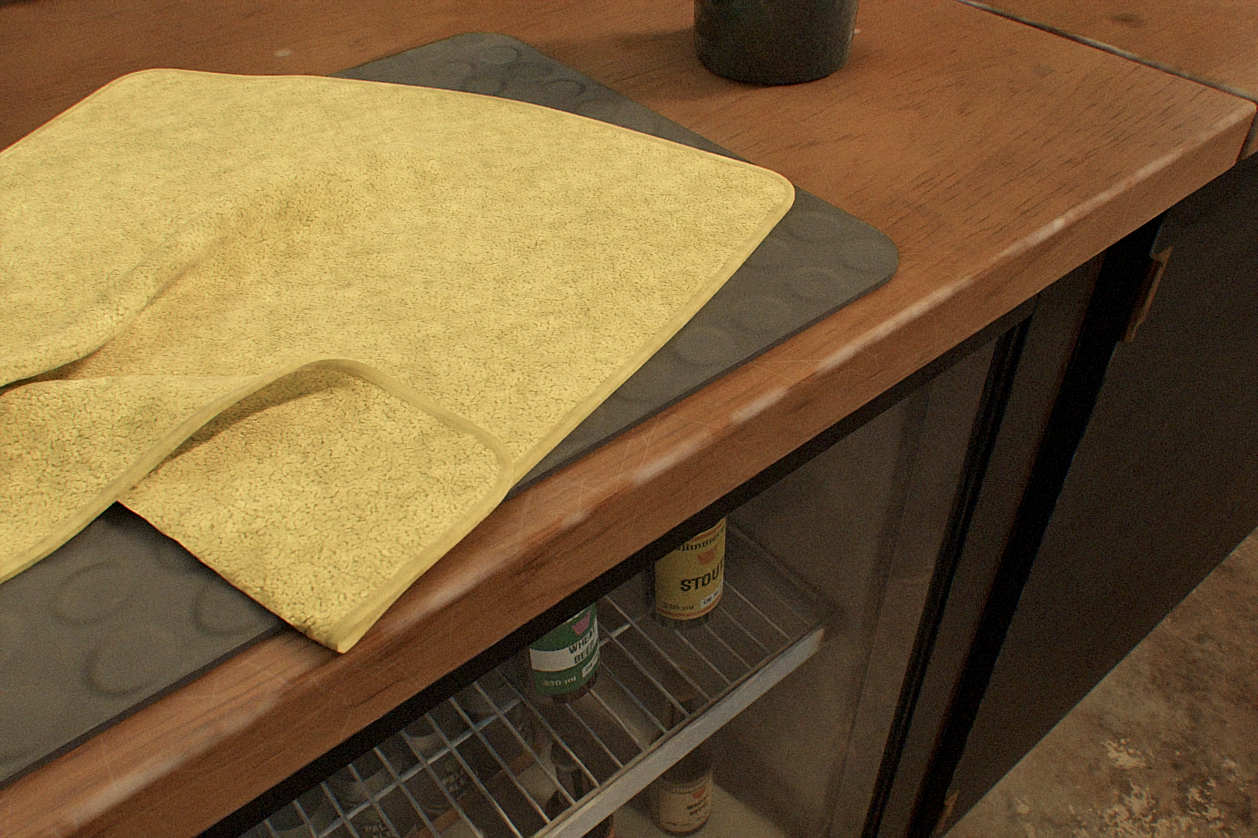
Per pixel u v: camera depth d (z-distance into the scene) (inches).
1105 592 36.81
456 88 18.89
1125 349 23.63
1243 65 19.27
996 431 21.90
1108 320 22.96
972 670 32.84
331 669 9.87
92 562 10.65
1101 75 19.06
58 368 12.88
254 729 9.57
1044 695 39.63
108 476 11.08
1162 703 49.88
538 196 15.81
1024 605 30.13
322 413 12.07
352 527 10.73
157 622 10.07
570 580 11.74
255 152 17.03
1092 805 46.13
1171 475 33.74
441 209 15.57
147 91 19.11
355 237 15.03
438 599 10.41
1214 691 50.32
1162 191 17.27
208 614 10.13
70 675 9.63
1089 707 49.80
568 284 14.05
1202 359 28.54
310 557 10.44
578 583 11.88
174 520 10.76
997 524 25.24
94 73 19.95
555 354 12.92
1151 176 16.61
